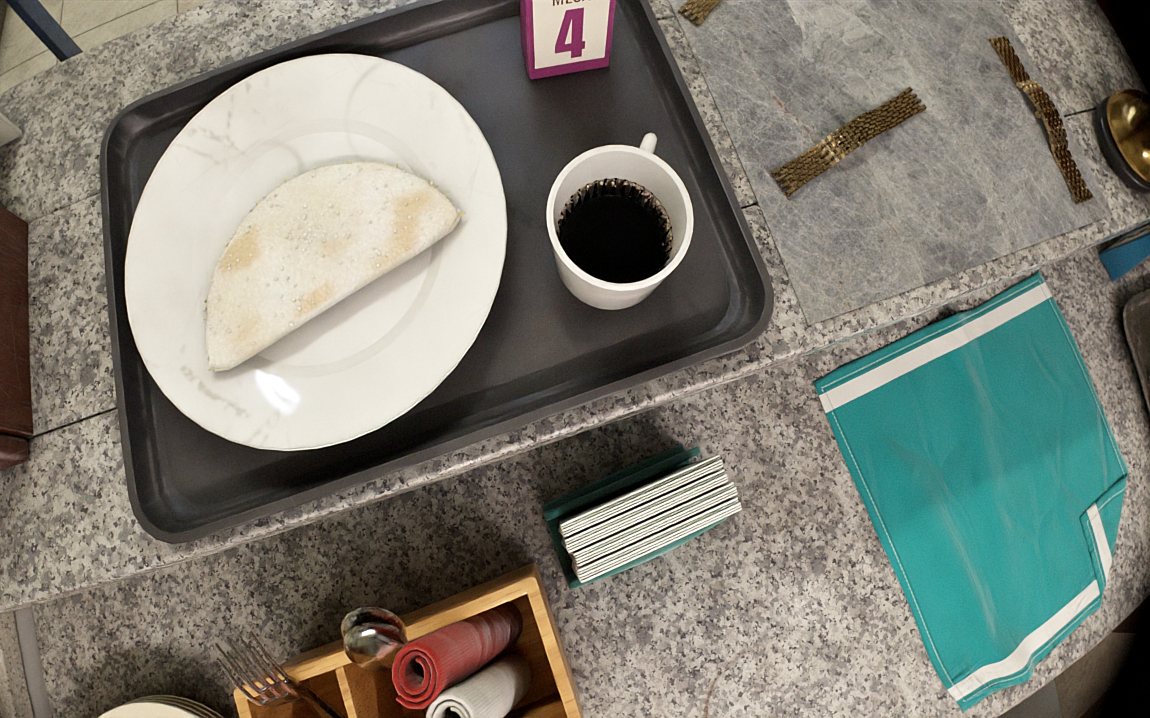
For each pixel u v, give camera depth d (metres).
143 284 0.342
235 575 0.457
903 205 0.379
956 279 0.367
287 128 0.378
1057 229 0.376
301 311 0.336
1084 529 0.461
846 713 0.431
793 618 0.450
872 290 0.363
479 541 0.465
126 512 0.329
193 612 0.449
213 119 0.370
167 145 0.389
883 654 0.442
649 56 0.399
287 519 0.329
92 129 0.396
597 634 0.448
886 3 0.423
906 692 0.434
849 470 0.478
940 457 0.480
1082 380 0.497
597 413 0.345
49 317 0.359
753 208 0.378
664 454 0.474
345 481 0.315
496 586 0.387
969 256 0.370
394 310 0.350
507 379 0.348
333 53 0.400
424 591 0.455
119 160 0.378
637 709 0.434
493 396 0.345
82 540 0.324
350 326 0.347
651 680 0.439
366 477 0.316
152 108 0.382
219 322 0.335
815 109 0.397
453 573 0.459
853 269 0.367
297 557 0.461
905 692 0.434
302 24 0.416
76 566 0.320
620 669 0.441
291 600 0.452
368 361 0.338
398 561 0.461
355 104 0.379
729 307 0.359
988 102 0.402
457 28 0.411
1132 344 0.490
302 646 0.444
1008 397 0.493
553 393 0.344
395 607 0.452
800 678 0.438
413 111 0.374
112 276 0.345
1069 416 0.489
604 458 0.481
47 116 0.400
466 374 0.348
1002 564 0.455
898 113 0.394
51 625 0.442
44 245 0.372
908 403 0.492
